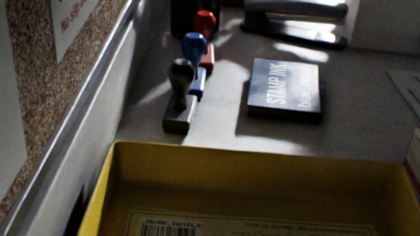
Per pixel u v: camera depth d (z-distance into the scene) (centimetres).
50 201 34.0
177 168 45.6
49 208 33.9
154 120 55.6
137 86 61.3
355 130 56.2
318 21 72.3
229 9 82.8
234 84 63.0
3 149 27.2
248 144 53.0
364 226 43.1
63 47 35.6
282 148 52.8
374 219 44.4
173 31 72.3
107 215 42.5
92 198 38.6
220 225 42.3
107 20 47.9
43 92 32.7
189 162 45.2
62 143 36.2
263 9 73.5
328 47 72.6
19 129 29.1
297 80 61.5
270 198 45.8
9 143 27.9
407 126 57.5
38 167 32.2
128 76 57.2
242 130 55.0
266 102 56.9
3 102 26.7
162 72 64.5
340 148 53.3
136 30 59.6
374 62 70.1
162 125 53.3
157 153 45.0
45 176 33.2
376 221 44.2
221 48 71.0
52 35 33.4
